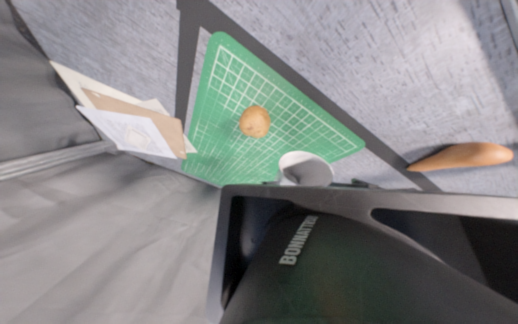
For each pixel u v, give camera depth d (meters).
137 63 0.219
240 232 0.059
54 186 0.328
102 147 0.429
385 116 0.214
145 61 0.214
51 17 0.188
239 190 0.052
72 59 0.234
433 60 0.153
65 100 0.307
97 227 0.315
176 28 0.173
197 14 0.158
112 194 0.376
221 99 0.241
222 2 0.147
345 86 0.191
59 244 0.268
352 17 0.139
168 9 0.160
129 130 0.366
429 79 0.168
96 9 0.172
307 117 0.239
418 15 0.130
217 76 0.210
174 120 0.305
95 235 0.306
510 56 0.141
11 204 0.275
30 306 0.216
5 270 0.220
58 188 0.331
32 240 0.255
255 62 0.186
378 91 0.188
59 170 0.363
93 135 0.415
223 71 0.203
